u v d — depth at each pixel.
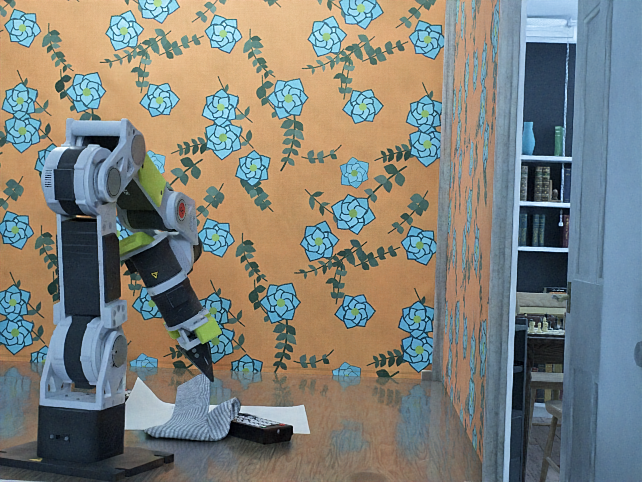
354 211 2.062
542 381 5.472
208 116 2.075
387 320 2.060
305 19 2.065
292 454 1.305
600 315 2.901
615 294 1.375
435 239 2.055
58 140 2.090
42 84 2.091
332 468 1.234
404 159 2.057
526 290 7.429
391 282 2.059
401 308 2.058
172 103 2.079
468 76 1.699
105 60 2.085
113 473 1.128
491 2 1.388
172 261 1.395
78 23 2.087
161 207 1.341
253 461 1.256
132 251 1.375
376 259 2.060
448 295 1.952
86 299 1.206
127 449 1.253
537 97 7.420
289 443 1.372
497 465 1.095
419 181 2.056
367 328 2.062
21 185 2.094
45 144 2.091
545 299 5.902
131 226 1.379
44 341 2.093
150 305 2.082
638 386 1.239
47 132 2.091
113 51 2.084
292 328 2.069
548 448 4.781
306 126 2.066
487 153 1.366
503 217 1.099
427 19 2.054
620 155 1.376
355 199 2.062
